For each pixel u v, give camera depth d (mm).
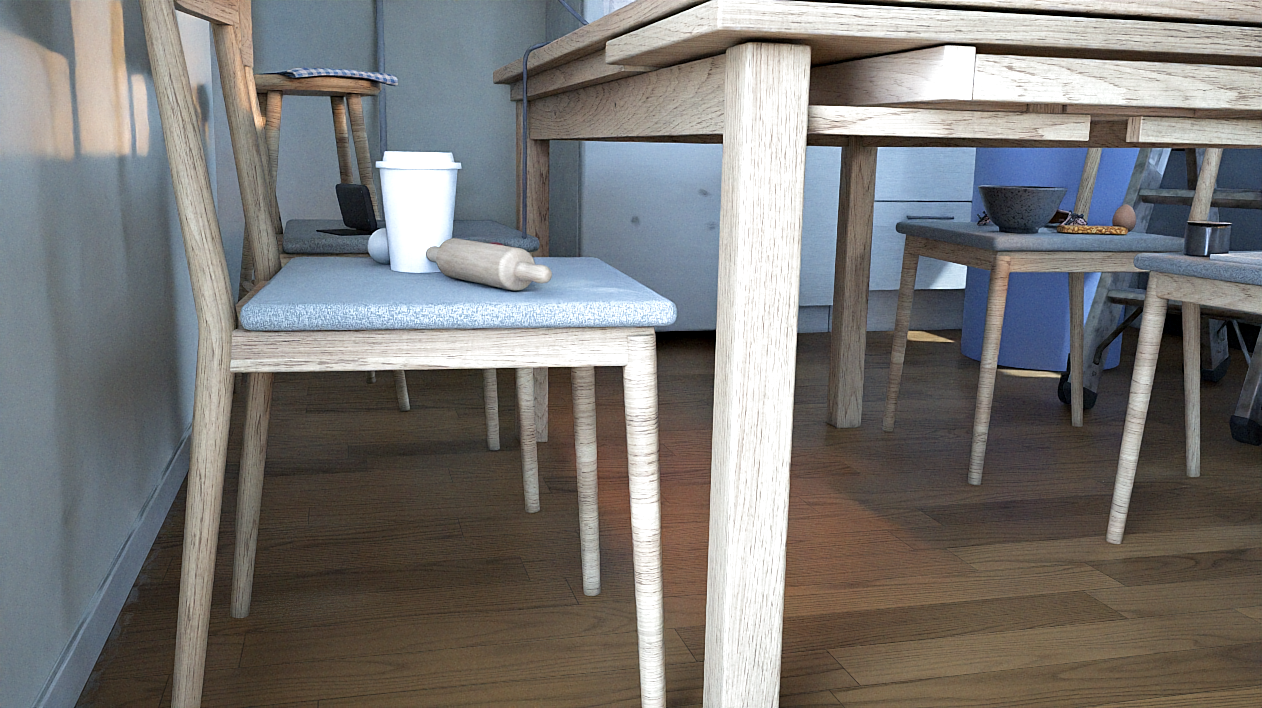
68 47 1265
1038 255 1972
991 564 1632
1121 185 3053
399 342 992
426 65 3759
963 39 930
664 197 3353
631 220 3340
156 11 900
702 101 1106
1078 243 1960
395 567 1573
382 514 1798
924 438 2354
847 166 2337
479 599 1467
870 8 904
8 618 991
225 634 1347
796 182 956
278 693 1205
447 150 3829
